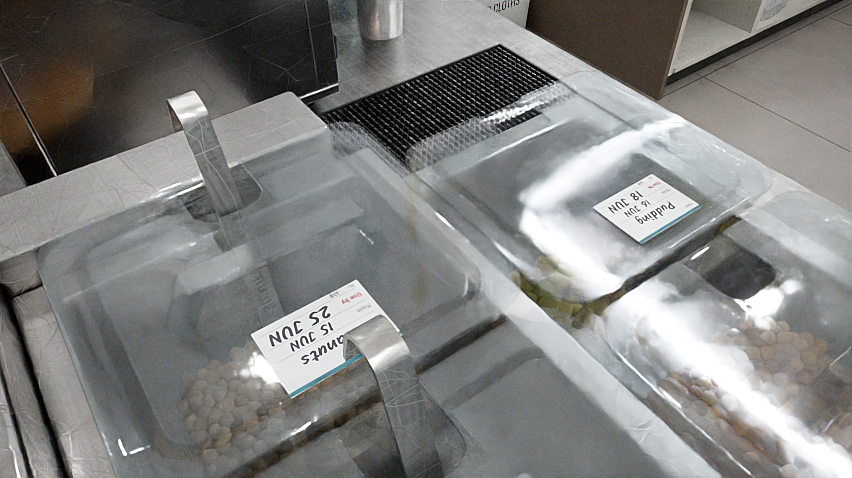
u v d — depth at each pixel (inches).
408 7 39.32
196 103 11.97
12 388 10.44
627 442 11.15
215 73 27.05
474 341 14.73
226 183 12.62
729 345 15.72
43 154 24.87
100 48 23.86
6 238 13.50
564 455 13.38
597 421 11.68
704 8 101.03
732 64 99.28
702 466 10.72
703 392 14.57
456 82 32.51
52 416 11.66
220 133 15.97
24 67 22.76
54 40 22.83
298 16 27.78
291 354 10.15
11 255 13.24
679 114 90.29
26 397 11.05
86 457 11.07
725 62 99.74
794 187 26.92
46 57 22.99
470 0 39.80
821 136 86.01
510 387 14.17
